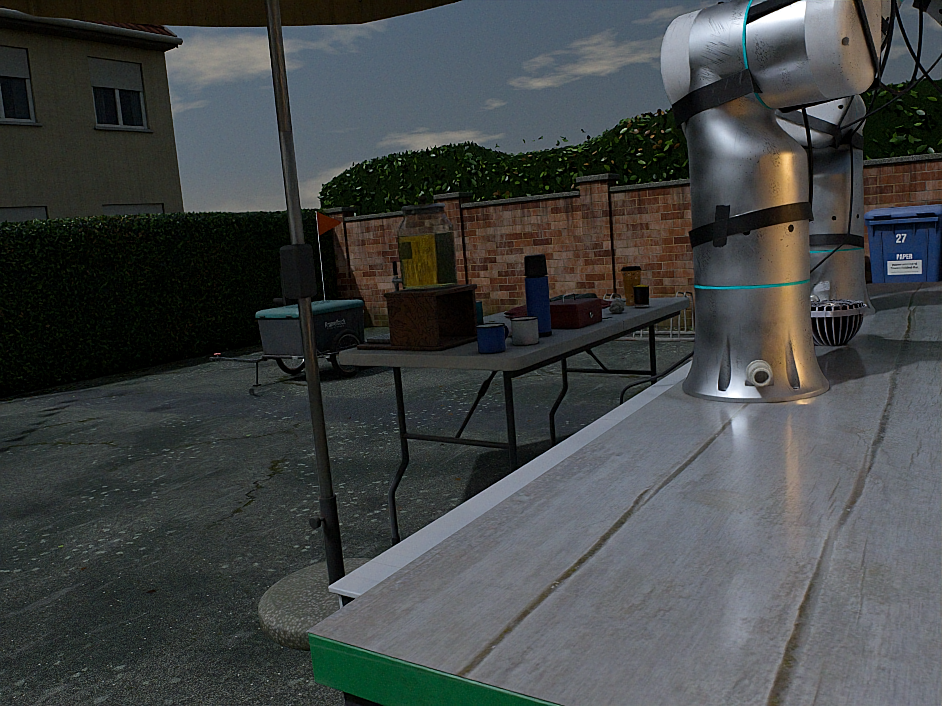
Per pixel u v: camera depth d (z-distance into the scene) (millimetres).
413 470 3627
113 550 2899
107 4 2793
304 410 5200
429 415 4742
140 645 2150
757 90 758
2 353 6794
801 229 790
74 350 7368
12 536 3136
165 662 2047
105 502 3508
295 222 2084
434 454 3869
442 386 5641
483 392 2605
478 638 374
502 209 8699
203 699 1859
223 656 2059
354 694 383
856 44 702
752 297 792
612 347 6775
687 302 3293
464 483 3372
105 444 4674
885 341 1080
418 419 4660
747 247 785
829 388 827
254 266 9166
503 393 5211
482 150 9403
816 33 698
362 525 2965
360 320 6595
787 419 719
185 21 2920
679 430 714
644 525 497
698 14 799
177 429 4933
